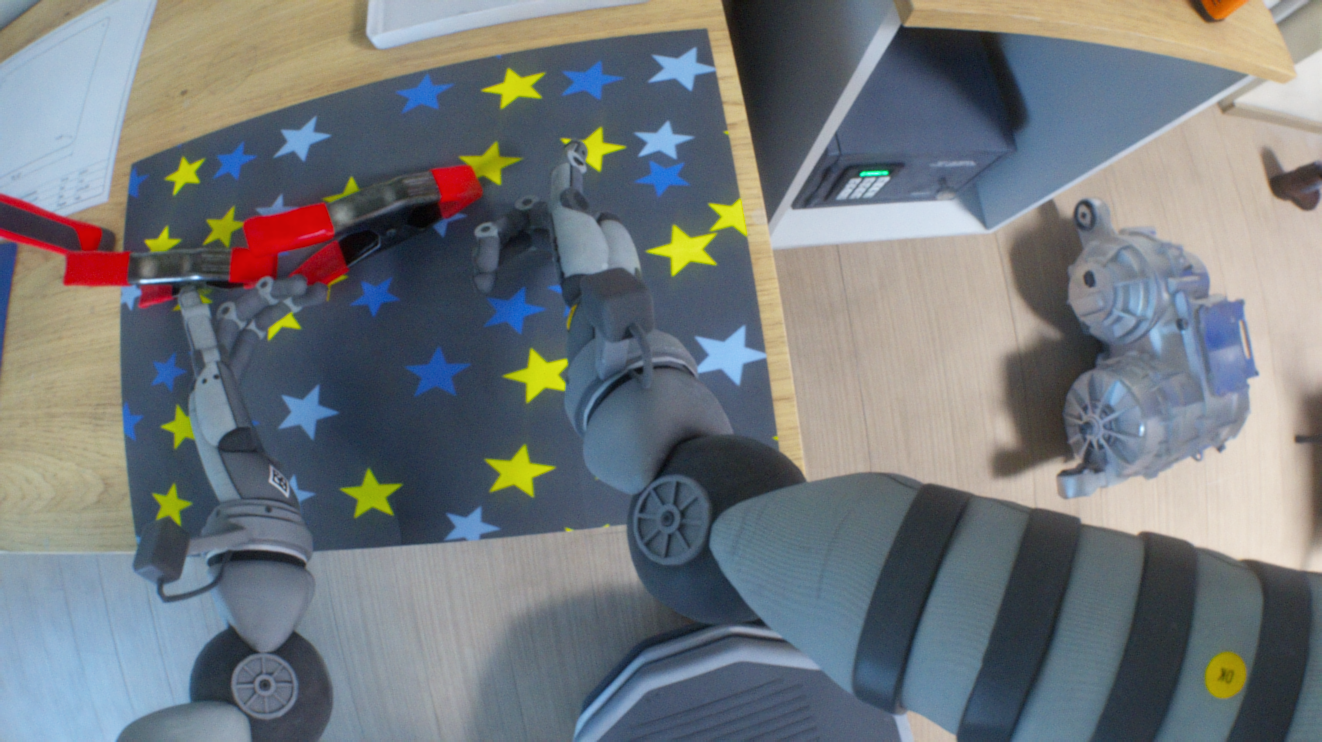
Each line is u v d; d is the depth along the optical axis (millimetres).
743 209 413
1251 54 355
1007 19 357
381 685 1103
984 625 133
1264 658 88
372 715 1099
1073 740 114
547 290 408
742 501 198
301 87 419
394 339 407
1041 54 780
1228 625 98
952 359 1142
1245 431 1135
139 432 402
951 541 153
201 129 418
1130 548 129
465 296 408
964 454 1132
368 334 407
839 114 566
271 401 404
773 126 794
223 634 237
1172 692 99
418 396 404
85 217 414
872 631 152
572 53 419
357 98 417
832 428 1134
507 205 412
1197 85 497
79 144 418
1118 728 104
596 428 239
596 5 416
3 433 402
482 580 1117
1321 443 1133
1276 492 1126
